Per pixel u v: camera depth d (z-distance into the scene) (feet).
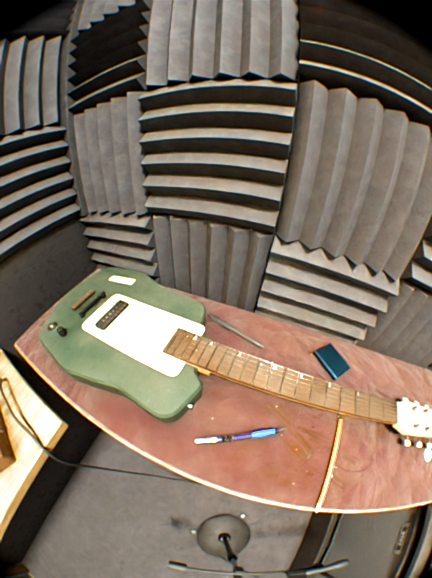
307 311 1.403
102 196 1.400
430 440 0.627
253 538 1.654
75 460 2.239
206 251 1.460
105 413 0.905
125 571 0.997
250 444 0.838
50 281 1.537
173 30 0.337
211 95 0.680
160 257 1.572
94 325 1.175
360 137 0.559
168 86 0.700
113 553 1.238
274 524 1.812
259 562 1.283
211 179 1.056
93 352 1.036
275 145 0.761
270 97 0.606
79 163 1.180
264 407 0.983
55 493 1.705
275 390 0.895
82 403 0.924
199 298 1.605
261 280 1.432
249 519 1.921
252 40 0.343
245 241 1.266
